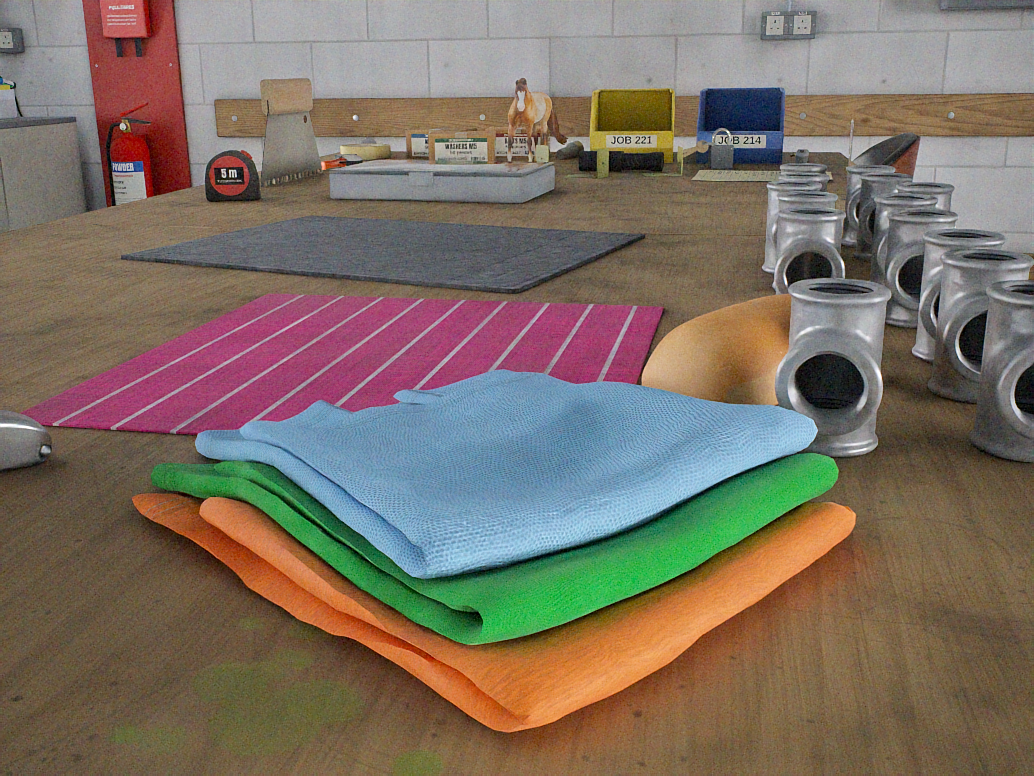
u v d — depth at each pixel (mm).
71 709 307
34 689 318
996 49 3564
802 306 485
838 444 492
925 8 3569
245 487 413
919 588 371
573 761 282
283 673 324
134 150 4051
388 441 454
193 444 522
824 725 295
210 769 280
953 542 406
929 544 404
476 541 335
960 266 554
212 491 427
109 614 361
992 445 492
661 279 903
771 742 288
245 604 366
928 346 643
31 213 3925
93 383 620
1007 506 438
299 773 278
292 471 416
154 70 4104
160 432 538
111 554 405
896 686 313
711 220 1233
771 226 900
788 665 325
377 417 495
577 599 321
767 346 553
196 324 767
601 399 478
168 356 676
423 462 419
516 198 1401
